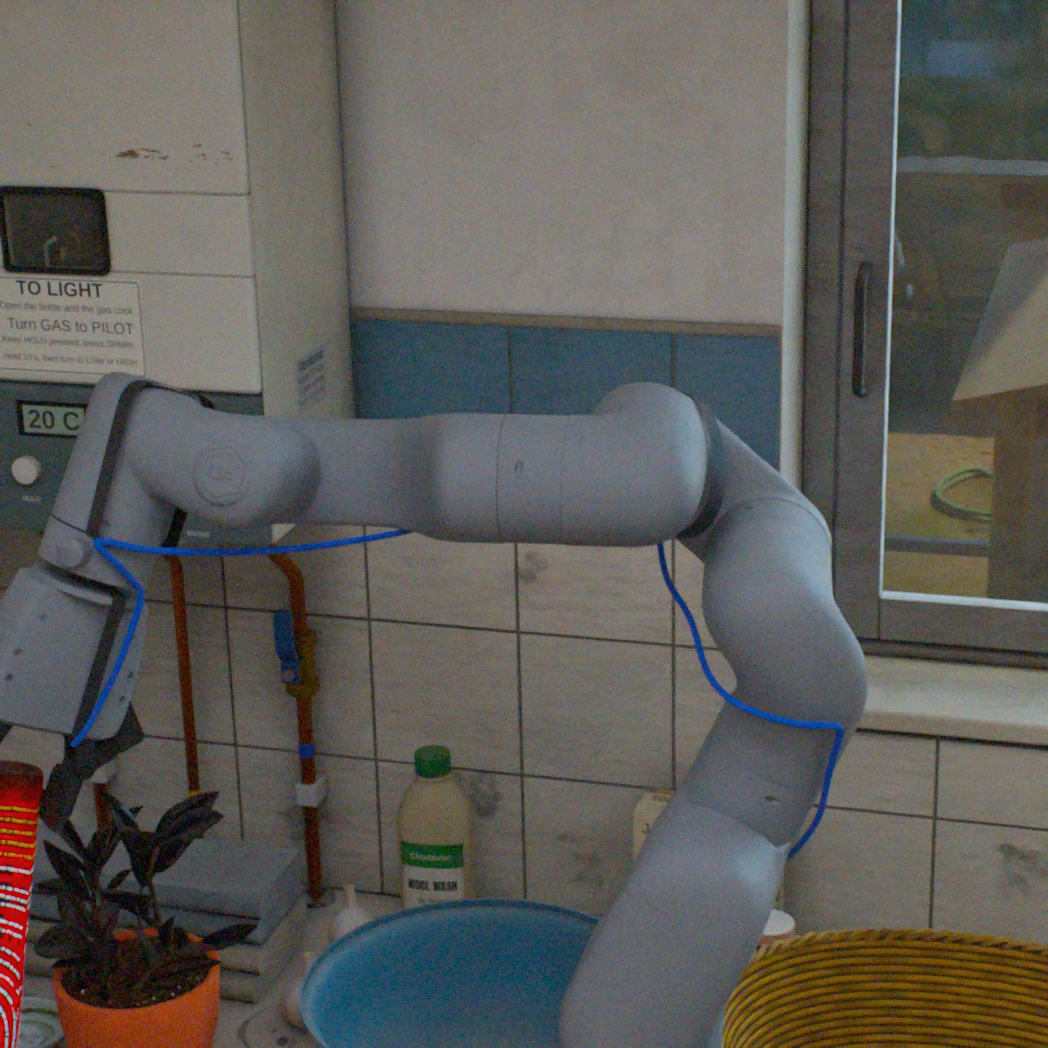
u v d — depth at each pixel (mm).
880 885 2011
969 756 1945
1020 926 1985
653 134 1852
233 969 1993
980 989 1805
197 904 1971
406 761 2113
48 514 1874
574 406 1945
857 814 1995
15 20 1740
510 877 2123
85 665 1421
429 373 1974
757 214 1849
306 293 1871
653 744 2031
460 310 1954
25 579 1406
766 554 1361
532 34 1854
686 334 1895
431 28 1877
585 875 2098
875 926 2026
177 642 2087
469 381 1965
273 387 1814
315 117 1863
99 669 1422
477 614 2040
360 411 2006
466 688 2068
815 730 1377
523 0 1847
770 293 1868
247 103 1722
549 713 2052
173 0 1696
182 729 2175
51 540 1405
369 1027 1876
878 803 1986
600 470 1344
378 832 2150
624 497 1343
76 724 1432
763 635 1339
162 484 1381
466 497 1356
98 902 2008
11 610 1404
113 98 1738
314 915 2136
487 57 1872
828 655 1342
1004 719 1918
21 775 1444
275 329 1810
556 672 2036
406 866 2030
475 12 1862
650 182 1866
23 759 2243
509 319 1939
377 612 2069
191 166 1737
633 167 1866
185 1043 1784
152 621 2144
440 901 2032
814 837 2015
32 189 1780
